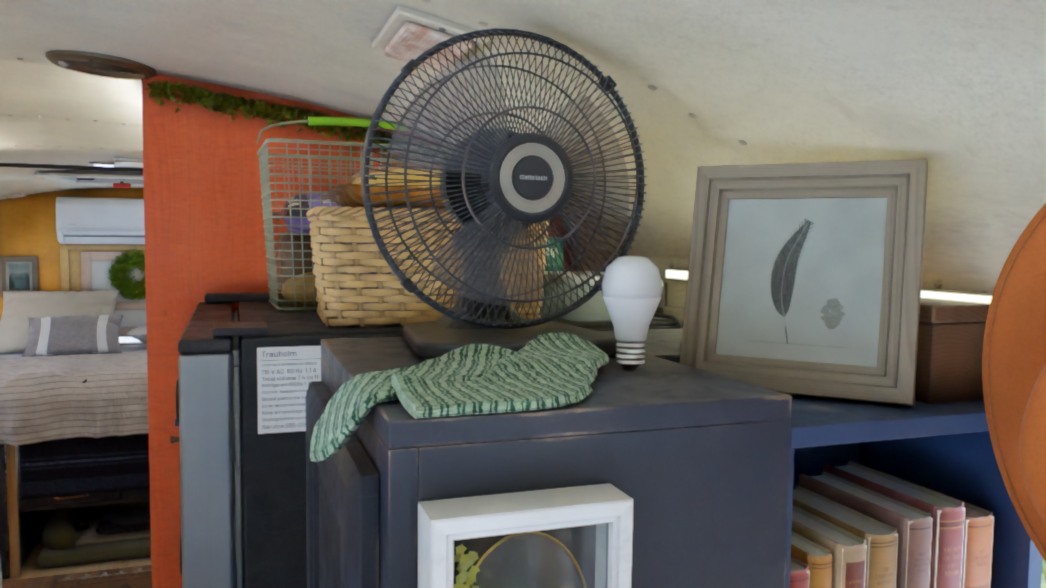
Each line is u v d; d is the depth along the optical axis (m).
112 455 3.981
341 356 0.777
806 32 0.641
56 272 5.108
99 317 4.838
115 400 3.955
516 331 0.826
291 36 1.026
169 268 1.432
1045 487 0.485
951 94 0.641
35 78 1.536
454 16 0.823
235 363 0.946
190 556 0.931
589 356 0.682
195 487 0.927
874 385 0.691
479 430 0.527
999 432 0.633
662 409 0.571
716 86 0.811
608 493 0.538
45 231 5.072
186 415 0.919
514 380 0.608
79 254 5.147
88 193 5.136
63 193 5.090
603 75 0.821
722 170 0.781
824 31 0.629
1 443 3.834
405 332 0.842
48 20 1.090
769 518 0.607
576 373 0.634
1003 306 0.615
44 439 3.863
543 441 0.543
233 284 1.469
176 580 1.473
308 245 1.327
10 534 3.897
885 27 0.591
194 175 1.435
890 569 0.672
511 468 0.537
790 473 0.612
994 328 0.624
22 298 4.953
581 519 0.514
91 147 2.785
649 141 1.063
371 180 0.999
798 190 0.754
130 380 3.994
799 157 0.880
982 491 0.742
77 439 3.931
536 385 0.590
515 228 0.747
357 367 0.713
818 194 0.745
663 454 0.574
